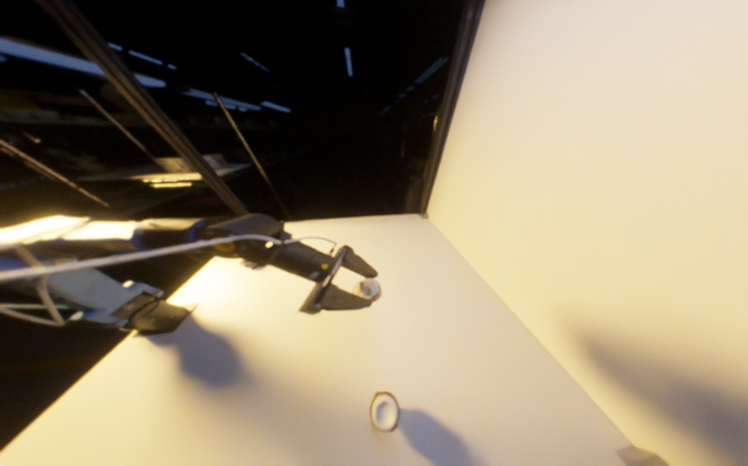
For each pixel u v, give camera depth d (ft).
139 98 1.454
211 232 0.542
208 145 7.929
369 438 0.849
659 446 0.751
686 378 0.662
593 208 0.863
